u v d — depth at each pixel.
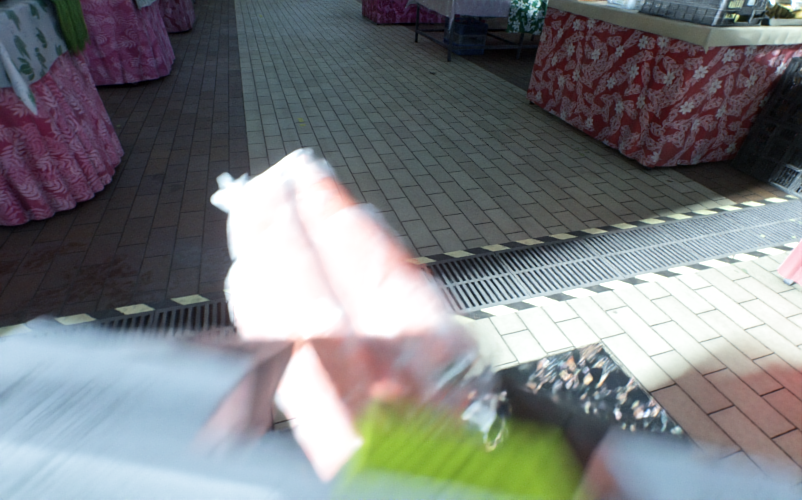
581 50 3.225
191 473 0.055
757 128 2.776
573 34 3.275
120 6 3.468
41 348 0.073
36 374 0.067
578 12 3.179
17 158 1.849
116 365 0.073
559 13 3.388
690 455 0.085
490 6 4.986
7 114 1.749
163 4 5.648
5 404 0.059
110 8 3.466
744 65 2.536
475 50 5.835
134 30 3.611
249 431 0.099
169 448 0.058
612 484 0.078
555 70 3.521
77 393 0.065
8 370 0.067
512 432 0.129
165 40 4.326
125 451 0.056
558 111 3.569
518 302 1.740
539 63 3.710
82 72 2.339
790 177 2.848
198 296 1.684
